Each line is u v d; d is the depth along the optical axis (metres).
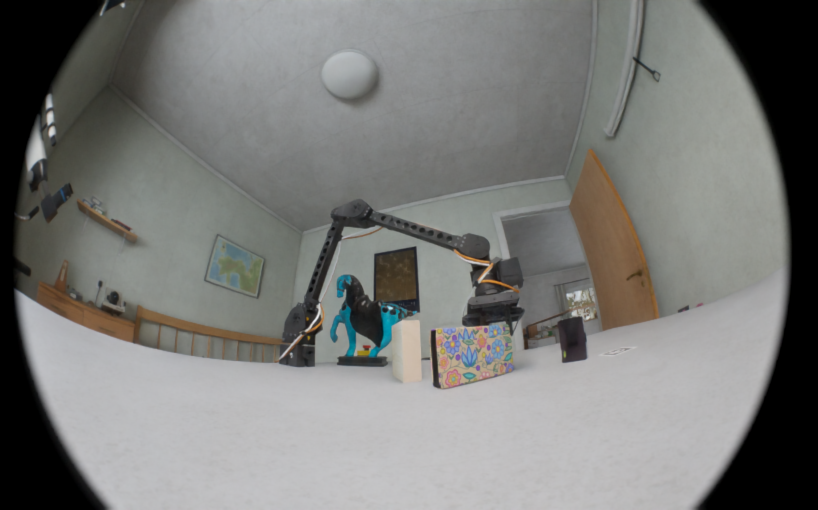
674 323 0.213
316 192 2.330
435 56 1.059
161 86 0.687
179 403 0.095
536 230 3.256
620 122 0.830
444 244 0.572
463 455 0.095
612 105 0.833
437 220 2.389
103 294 0.544
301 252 2.968
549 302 5.223
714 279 0.280
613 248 1.145
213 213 1.728
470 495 0.054
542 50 0.874
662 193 0.642
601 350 0.315
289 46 0.882
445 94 1.337
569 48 0.783
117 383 0.053
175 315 1.191
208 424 0.087
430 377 0.440
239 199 2.071
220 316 1.657
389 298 2.240
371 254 2.525
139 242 0.931
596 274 1.481
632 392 0.090
